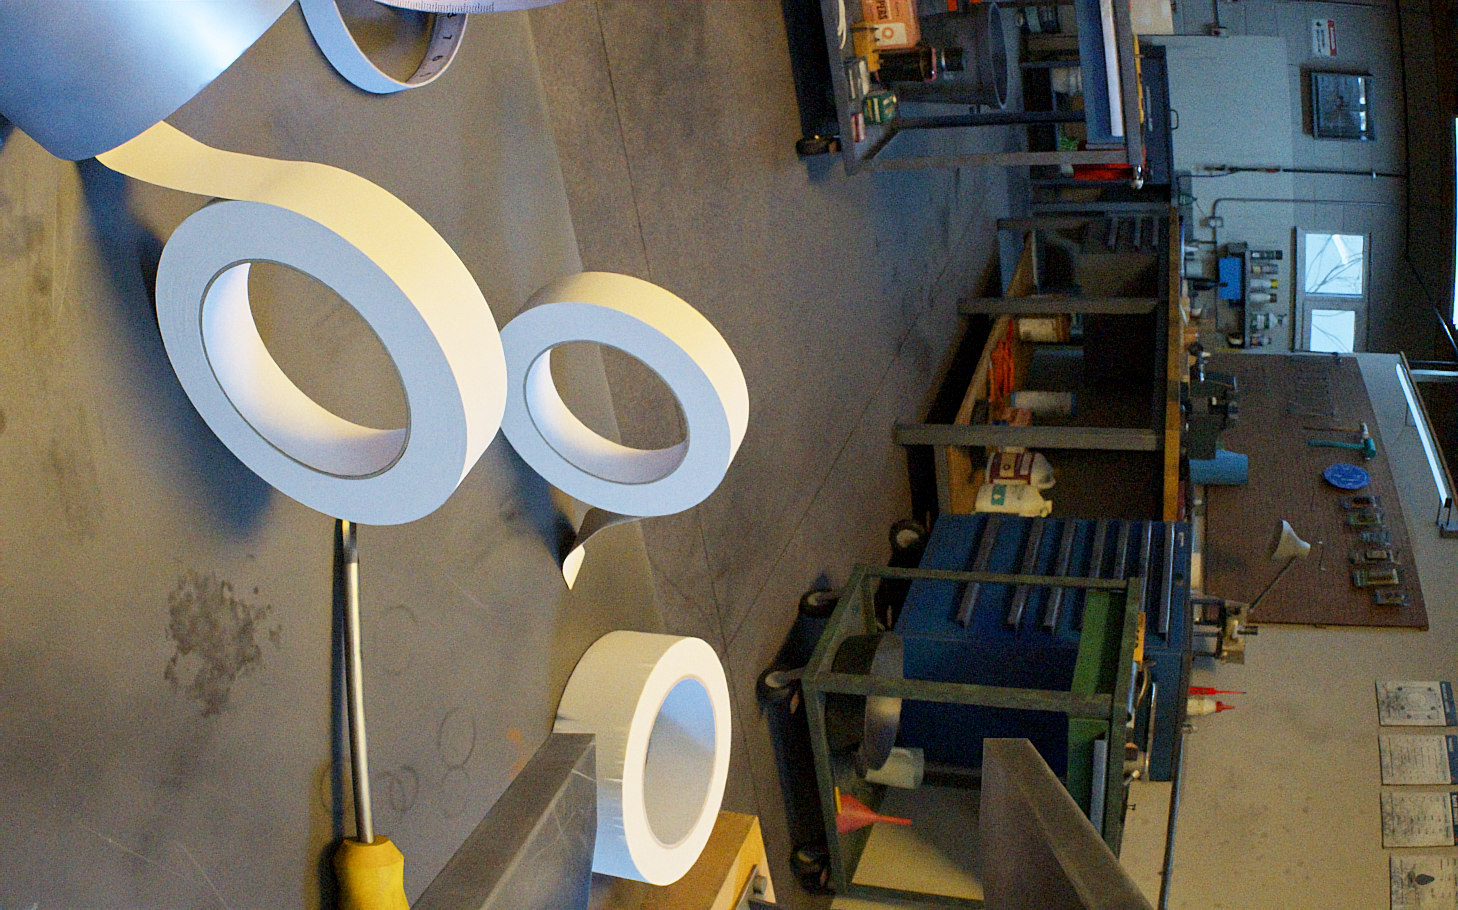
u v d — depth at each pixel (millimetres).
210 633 291
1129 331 4860
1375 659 3149
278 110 306
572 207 1729
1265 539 3820
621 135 1870
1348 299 6627
